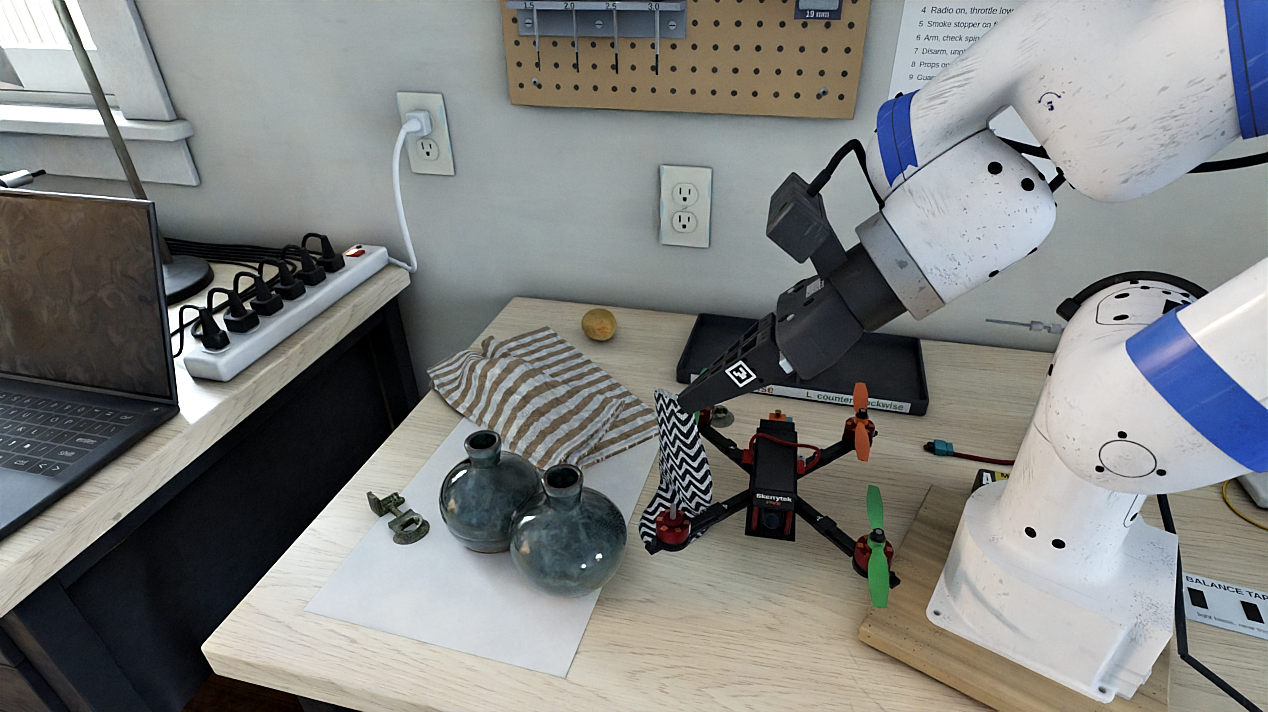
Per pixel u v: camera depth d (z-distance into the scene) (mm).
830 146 856
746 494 602
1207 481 321
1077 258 856
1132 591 469
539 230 1019
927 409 809
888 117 424
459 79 926
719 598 584
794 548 630
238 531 901
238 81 1009
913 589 564
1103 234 834
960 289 434
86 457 672
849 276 452
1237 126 332
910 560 590
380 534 650
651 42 822
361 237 1104
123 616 753
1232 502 673
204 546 850
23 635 624
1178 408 302
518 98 898
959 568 533
